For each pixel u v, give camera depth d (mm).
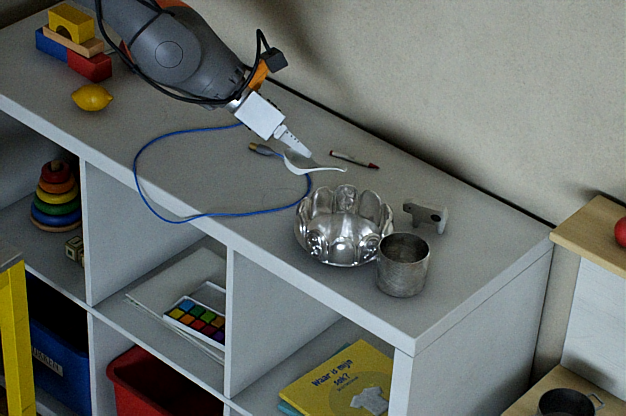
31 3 3119
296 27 2780
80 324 3353
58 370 3147
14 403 2822
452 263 2474
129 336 2868
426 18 2562
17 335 2717
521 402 2590
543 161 2529
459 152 2647
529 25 2424
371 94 2728
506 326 2571
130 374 3067
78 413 3180
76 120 2737
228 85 2478
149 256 2985
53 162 3046
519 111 2516
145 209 2909
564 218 2553
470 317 2442
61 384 3169
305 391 2735
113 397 3100
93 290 2894
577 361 2635
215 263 3024
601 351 2588
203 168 2643
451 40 2546
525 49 2450
